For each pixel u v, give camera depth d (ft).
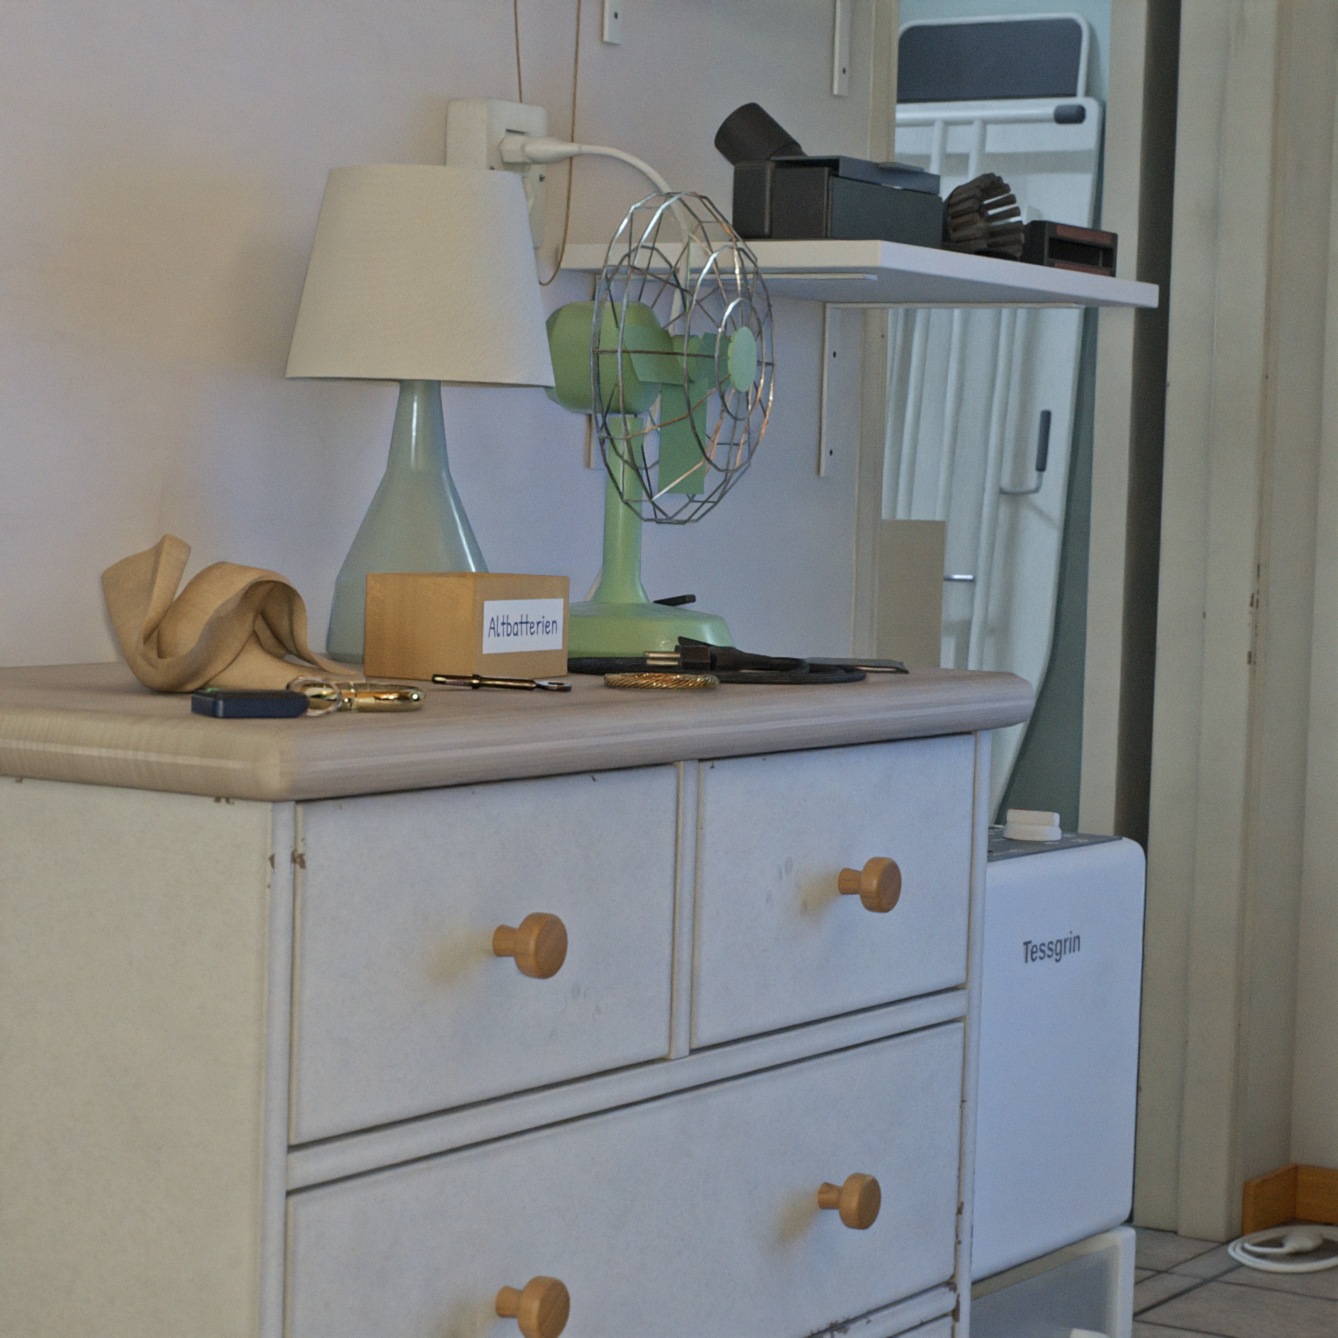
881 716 6.652
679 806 6.194
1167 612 11.839
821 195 7.595
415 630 6.334
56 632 6.540
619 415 8.188
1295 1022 12.213
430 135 7.474
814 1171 6.697
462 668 6.288
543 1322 5.709
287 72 7.039
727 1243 6.423
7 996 5.477
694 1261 6.323
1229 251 11.631
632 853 6.058
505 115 7.521
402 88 7.378
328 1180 5.407
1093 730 12.060
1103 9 15.222
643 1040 6.126
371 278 6.683
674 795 6.168
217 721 5.188
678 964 6.214
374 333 6.664
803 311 8.913
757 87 8.649
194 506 6.867
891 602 10.036
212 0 6.824
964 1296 7.296
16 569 6.436
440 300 6.669
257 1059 5.202
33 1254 5.464
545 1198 5.882
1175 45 12.301
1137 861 8.463
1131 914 8.449
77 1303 5.417
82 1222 5.406
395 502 6.847
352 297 6.695
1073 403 15.080
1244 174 11.593
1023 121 15.122
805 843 6.590
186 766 5.160
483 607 6.300
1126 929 8.429
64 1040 5.414
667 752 6.006
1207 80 11.696
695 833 6.238
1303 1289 11.111
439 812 5.549
